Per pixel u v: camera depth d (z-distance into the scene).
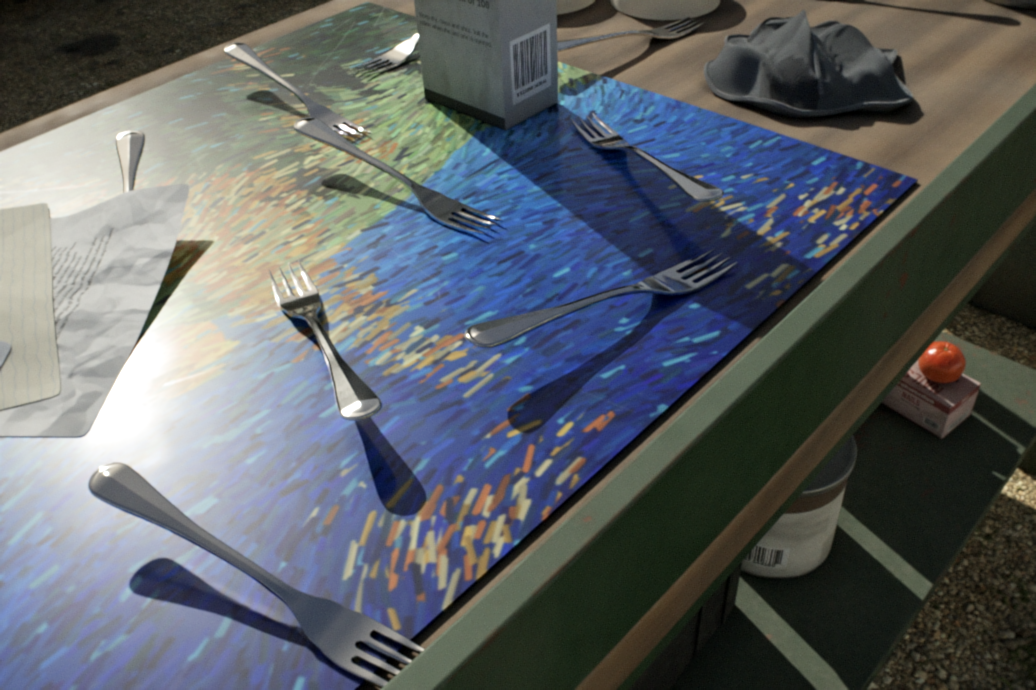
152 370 0.531
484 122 0.737
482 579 0.418
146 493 0.426
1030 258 1.821
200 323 0.561
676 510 0.377
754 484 0.437
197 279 0.596
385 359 0.529
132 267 0.596
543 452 0.470
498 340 0.493
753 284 0.566
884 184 0.645
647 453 0.360
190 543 0.437
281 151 0.717
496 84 0.706
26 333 0.548
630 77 0.793
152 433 0.493
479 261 0.596
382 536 0.435
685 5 0.873
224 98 0.792
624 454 0.471
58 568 0.428
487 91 0.716
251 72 0.830
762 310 0.547
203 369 0.530
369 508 0.448
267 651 0.392
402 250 0.609
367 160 0.660
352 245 0.616
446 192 0.661
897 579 1.220
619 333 0.537
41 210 0.665
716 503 0.409
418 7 0.722
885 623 1.172
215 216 0.651
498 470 0.463
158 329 0.559
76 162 0.720
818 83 0.718
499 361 0.524
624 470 0.354
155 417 0.502
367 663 0.385
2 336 0.542
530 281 0.578
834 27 0.766
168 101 0.794
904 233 0.463
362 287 0.581
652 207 0.635
